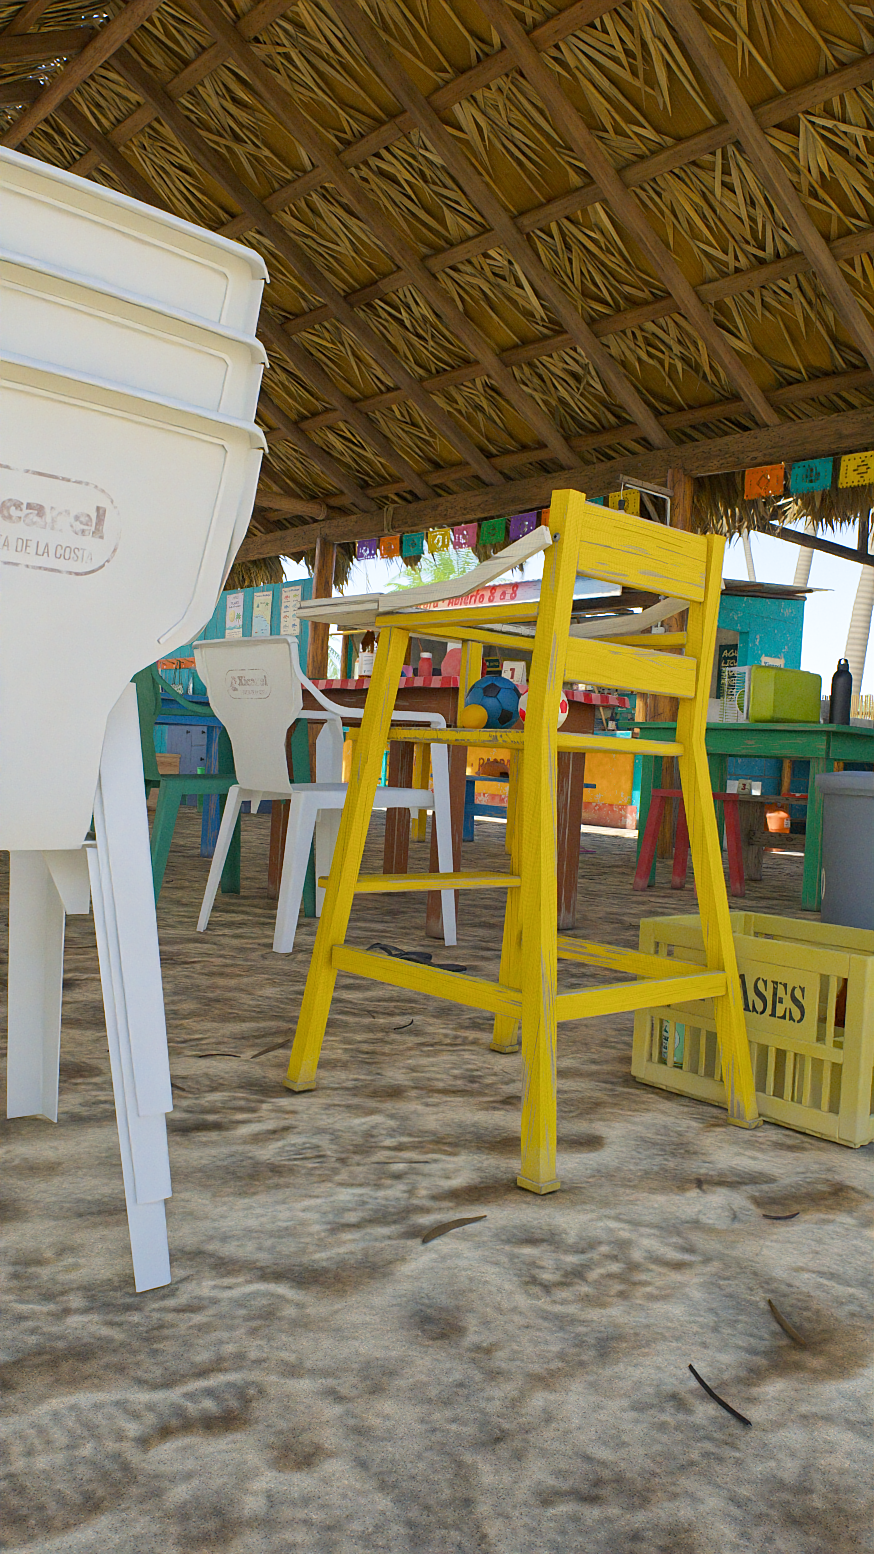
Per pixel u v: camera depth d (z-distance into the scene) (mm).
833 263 5326
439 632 1760
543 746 1465
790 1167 1528
